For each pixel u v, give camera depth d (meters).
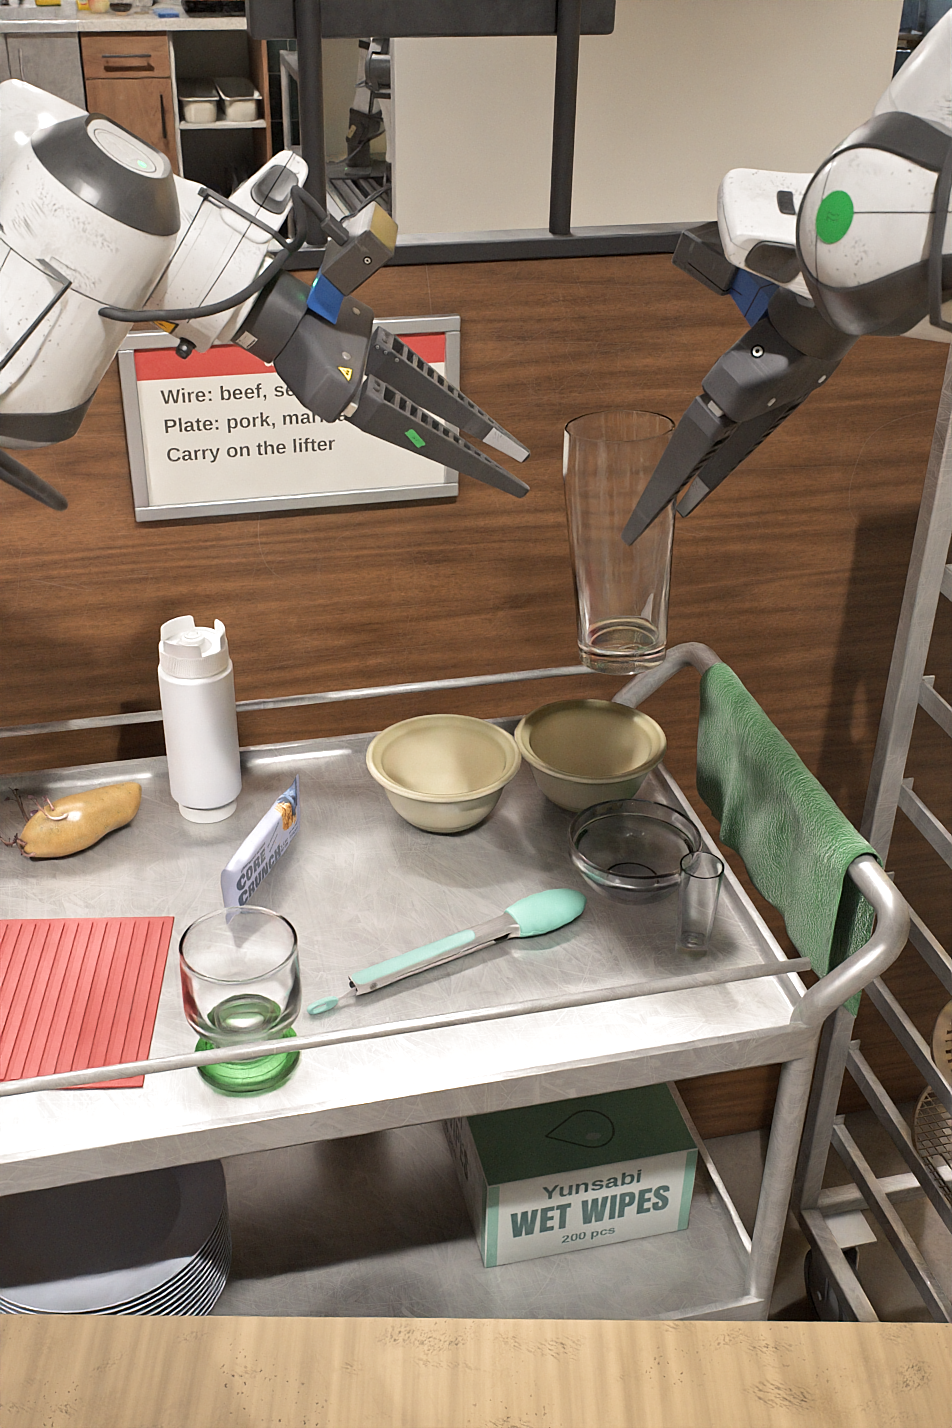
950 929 2.105
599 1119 1.405
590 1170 1.356
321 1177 1.479
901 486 1.707
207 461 1.488
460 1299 1.363
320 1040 1.074
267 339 0.934
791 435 1.639
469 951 1.260
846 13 3.259
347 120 4.459
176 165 6.256
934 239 0.651
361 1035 1.081
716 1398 0.914
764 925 1.284
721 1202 1.450
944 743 1.923
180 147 6.242
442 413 1.019
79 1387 0.913
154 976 1.233
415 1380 0.921
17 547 1.494
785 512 1.687
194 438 1.472
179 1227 1.313
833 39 3.281
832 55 3.298
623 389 1.563
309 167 1.380
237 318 0.921
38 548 1.499
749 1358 0.938
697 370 1.572
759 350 0.878
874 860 1.229
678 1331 0.954
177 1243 1.295
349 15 1.342
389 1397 0.911
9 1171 1.054
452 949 1.248
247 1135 1.092
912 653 1.467
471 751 1.458
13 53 5.900
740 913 1.316
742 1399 0.914
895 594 1.783
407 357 1.011
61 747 1.620
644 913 1.318
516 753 1.405
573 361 1.534
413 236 1.451
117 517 1.502
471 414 1.018
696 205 3.396
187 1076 1.142
